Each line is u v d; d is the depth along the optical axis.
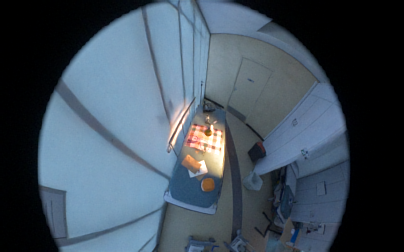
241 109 2.021
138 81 0.219
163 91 0.482
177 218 1.364
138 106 0.329
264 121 1.586
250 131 2.208
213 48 0.673
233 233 1.211
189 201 0.829
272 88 0.687
